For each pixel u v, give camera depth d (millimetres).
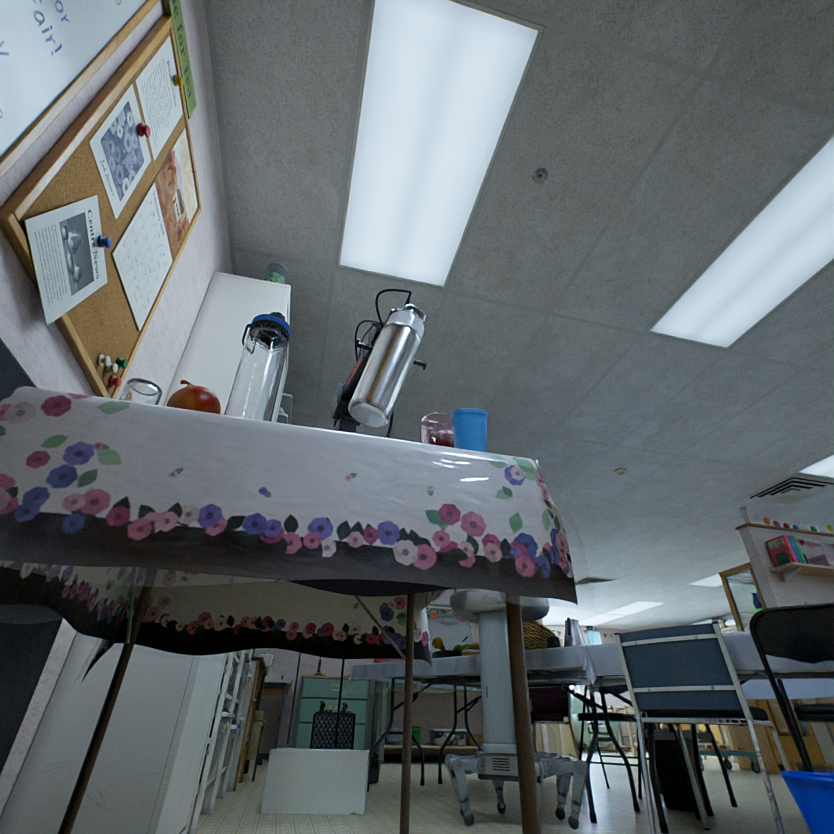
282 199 2132
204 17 1572
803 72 1692
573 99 1769
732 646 2107
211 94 1741
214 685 1706
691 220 2178
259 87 1755
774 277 2447
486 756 2212
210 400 729
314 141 1916
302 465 671
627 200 2103
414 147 1933
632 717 3410
